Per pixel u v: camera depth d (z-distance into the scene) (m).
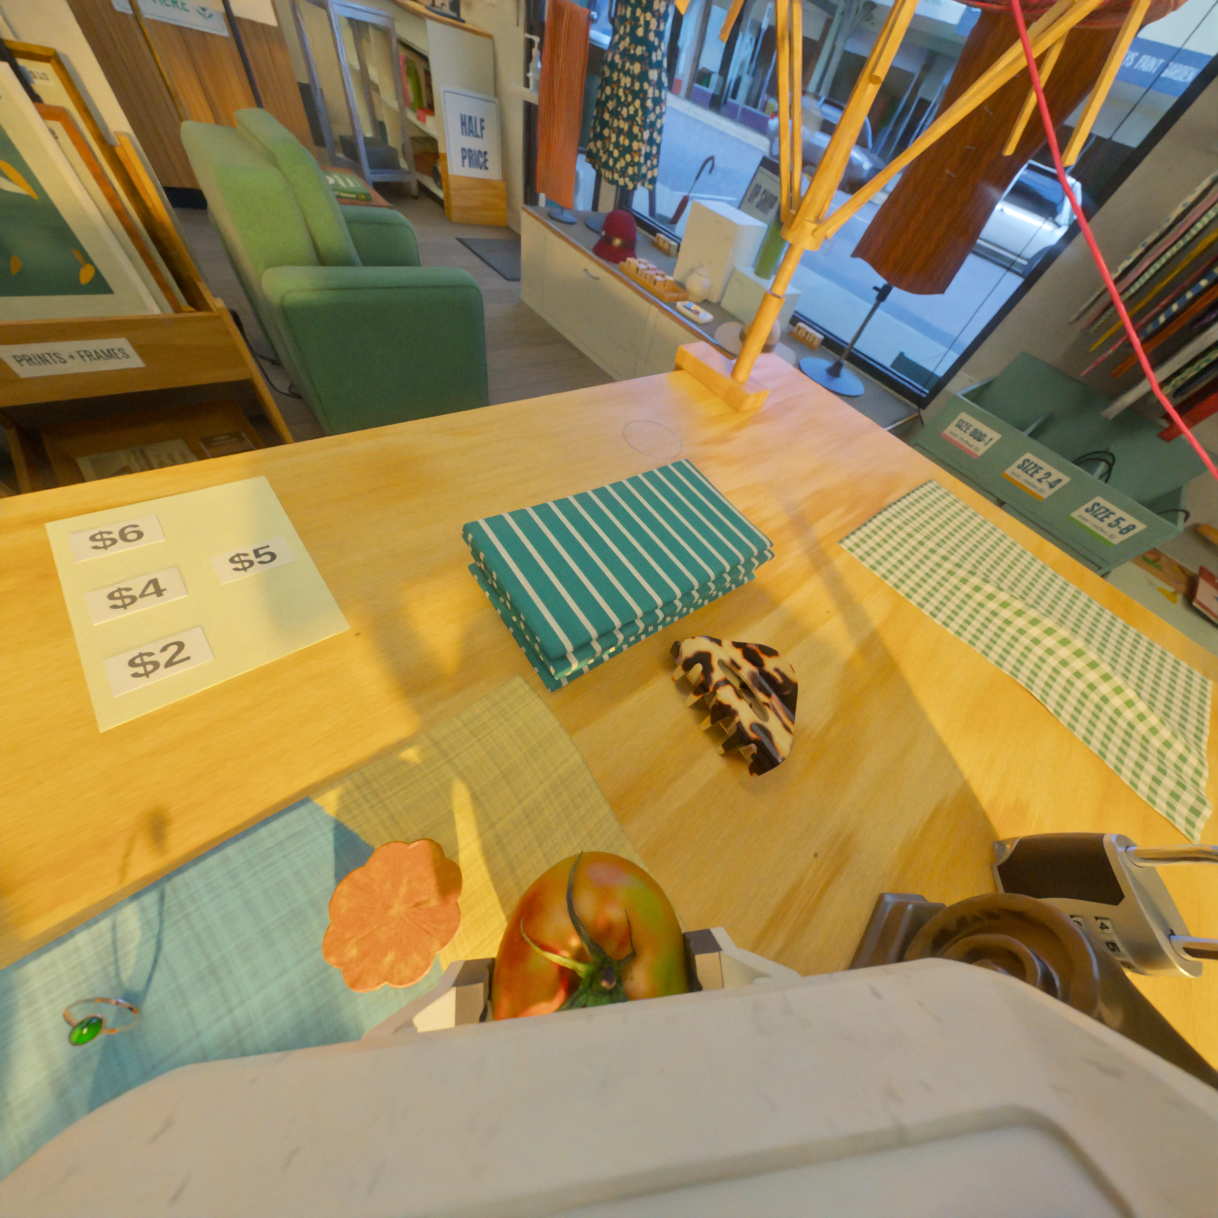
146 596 0.200
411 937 0.143
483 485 0.300
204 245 2.102
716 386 0.463
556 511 0.239
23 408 1.164
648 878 0.144
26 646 0.179
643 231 2.493
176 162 2.123
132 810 0.157
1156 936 0.160
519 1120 0.066
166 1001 0.132
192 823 0.159
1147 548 1.203
